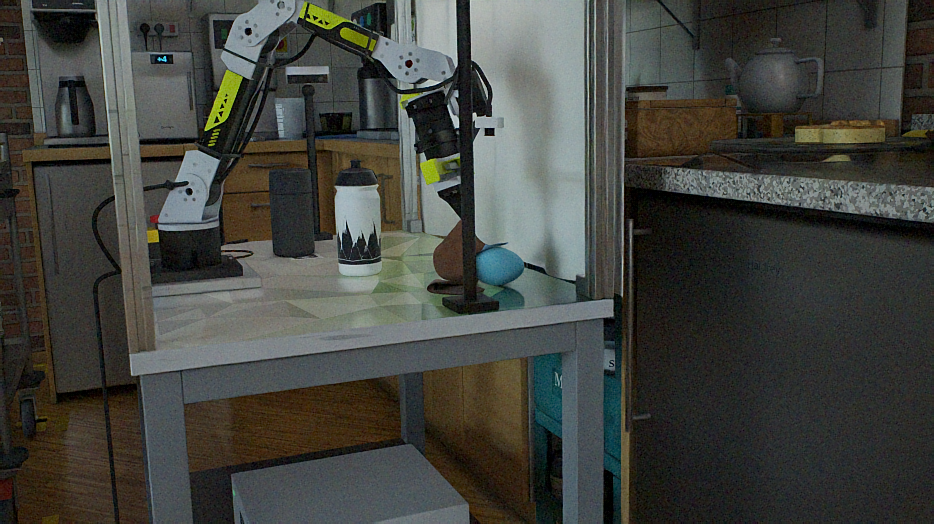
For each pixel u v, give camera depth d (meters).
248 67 1.329
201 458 2.603
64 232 3.057
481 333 1.172
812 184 0.998
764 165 1.236
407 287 1.345
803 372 1.090
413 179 1.979
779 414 1.136
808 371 1.082
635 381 1.476
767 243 1.130
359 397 3.130
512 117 1.521
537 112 1.452
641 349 1.423
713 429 1.267
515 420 2.011
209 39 3.473
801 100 1.700
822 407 1.065
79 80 3.180
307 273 1.488
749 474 1.202
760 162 1.304
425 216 1.956
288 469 1.591
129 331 0.996
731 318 1.209
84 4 3.082
